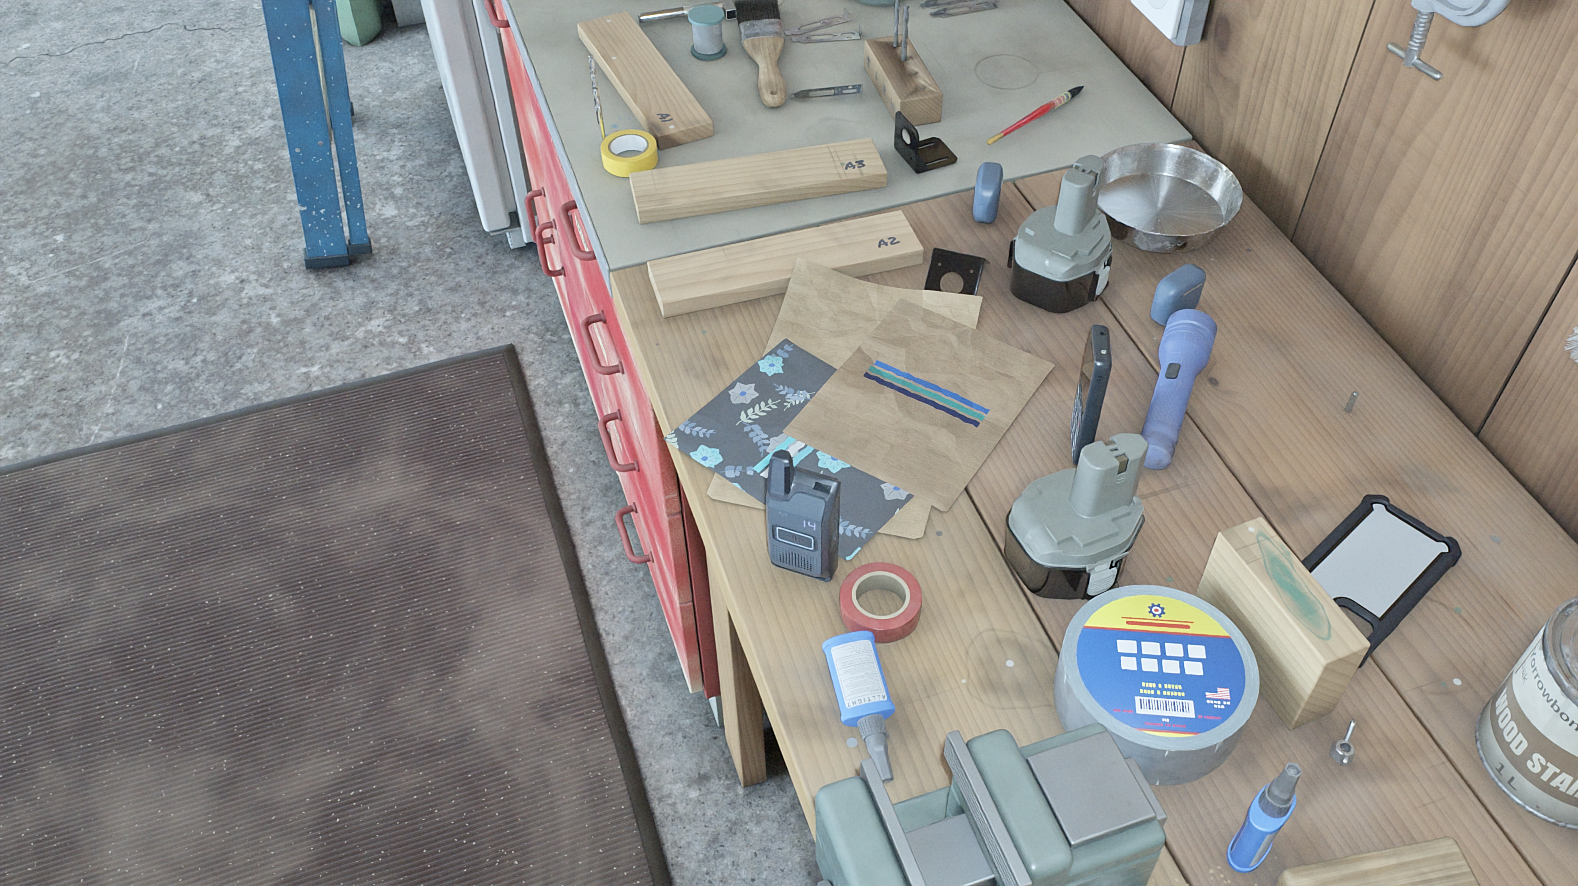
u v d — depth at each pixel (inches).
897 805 34.03
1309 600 34.80
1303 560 39.44
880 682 36.34
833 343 46.74
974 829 30.11
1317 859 33.57
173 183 114.86
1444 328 43.88
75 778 75.70
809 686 37.26
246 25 132.82
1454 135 41.27
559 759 76.08
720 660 69.25
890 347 46.49
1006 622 38.64
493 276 105.74
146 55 129.22
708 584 66.83
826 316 47.67
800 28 61.33
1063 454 43.10
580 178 53.72
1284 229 51.02
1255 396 44.77
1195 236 48.43
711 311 48.10
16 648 81.83
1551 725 32.36
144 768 76.07
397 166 116.09
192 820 73.82
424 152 117.47
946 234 50.93
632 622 82.76
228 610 83.57
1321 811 34.46
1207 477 42.34
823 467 42.70
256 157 117.32
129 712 78.61
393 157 117.02
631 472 74.53
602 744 76.70
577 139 55.60
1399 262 45.17
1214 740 33.79
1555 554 40.04
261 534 87.73
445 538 87.28
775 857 72.08
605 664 80.42
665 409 44.75
